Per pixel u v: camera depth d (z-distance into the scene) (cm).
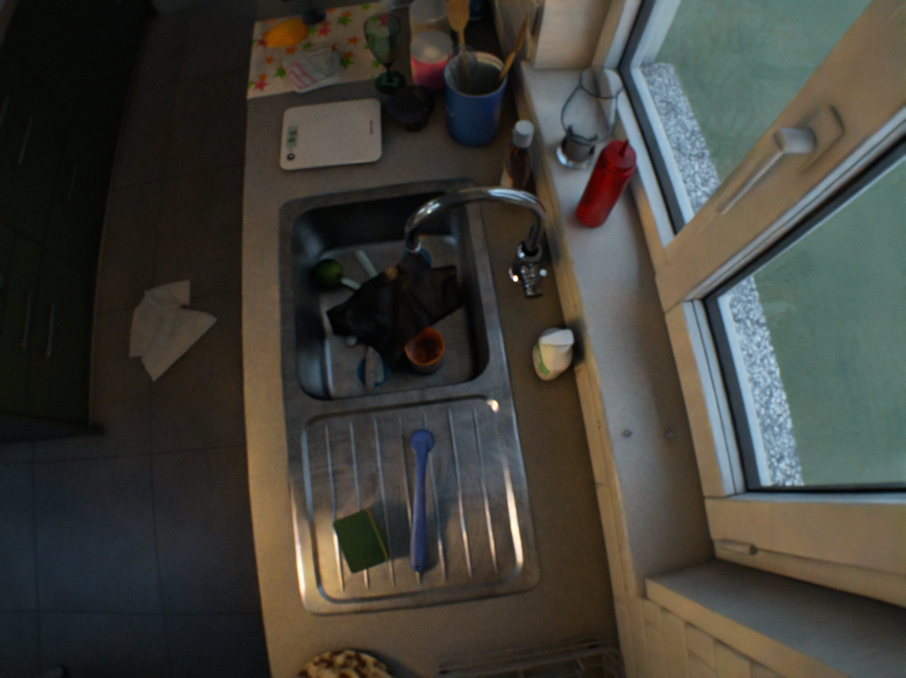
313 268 113.1
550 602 81.7
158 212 204.1
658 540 68.8
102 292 193.7
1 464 172.3
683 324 68.2
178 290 193.7
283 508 85.9
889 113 28.6
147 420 179.1
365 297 109.2
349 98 110.5
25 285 141.7
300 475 87.3
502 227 101.2
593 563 83.5
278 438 89.4
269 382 92.2
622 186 70.0
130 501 170.2
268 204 102.7
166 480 172.9
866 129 31.1
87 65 177.8
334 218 106.7
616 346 77.0
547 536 84.9
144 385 182.9
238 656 155.7
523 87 99.4
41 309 149.2
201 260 197.6
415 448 86.0
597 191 72.5
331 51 113.2
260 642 157.5
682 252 65.6
